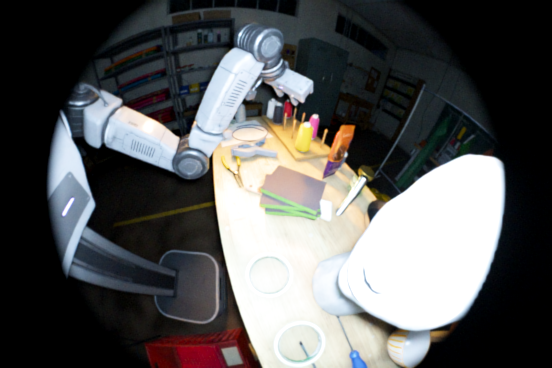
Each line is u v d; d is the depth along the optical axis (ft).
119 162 5.094
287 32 4.744
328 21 4.302
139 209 3.495
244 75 0.622
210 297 1.790
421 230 0.193
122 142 0.542
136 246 2.647
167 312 1.366
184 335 1.498
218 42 3.548
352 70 7.484
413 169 3.217
